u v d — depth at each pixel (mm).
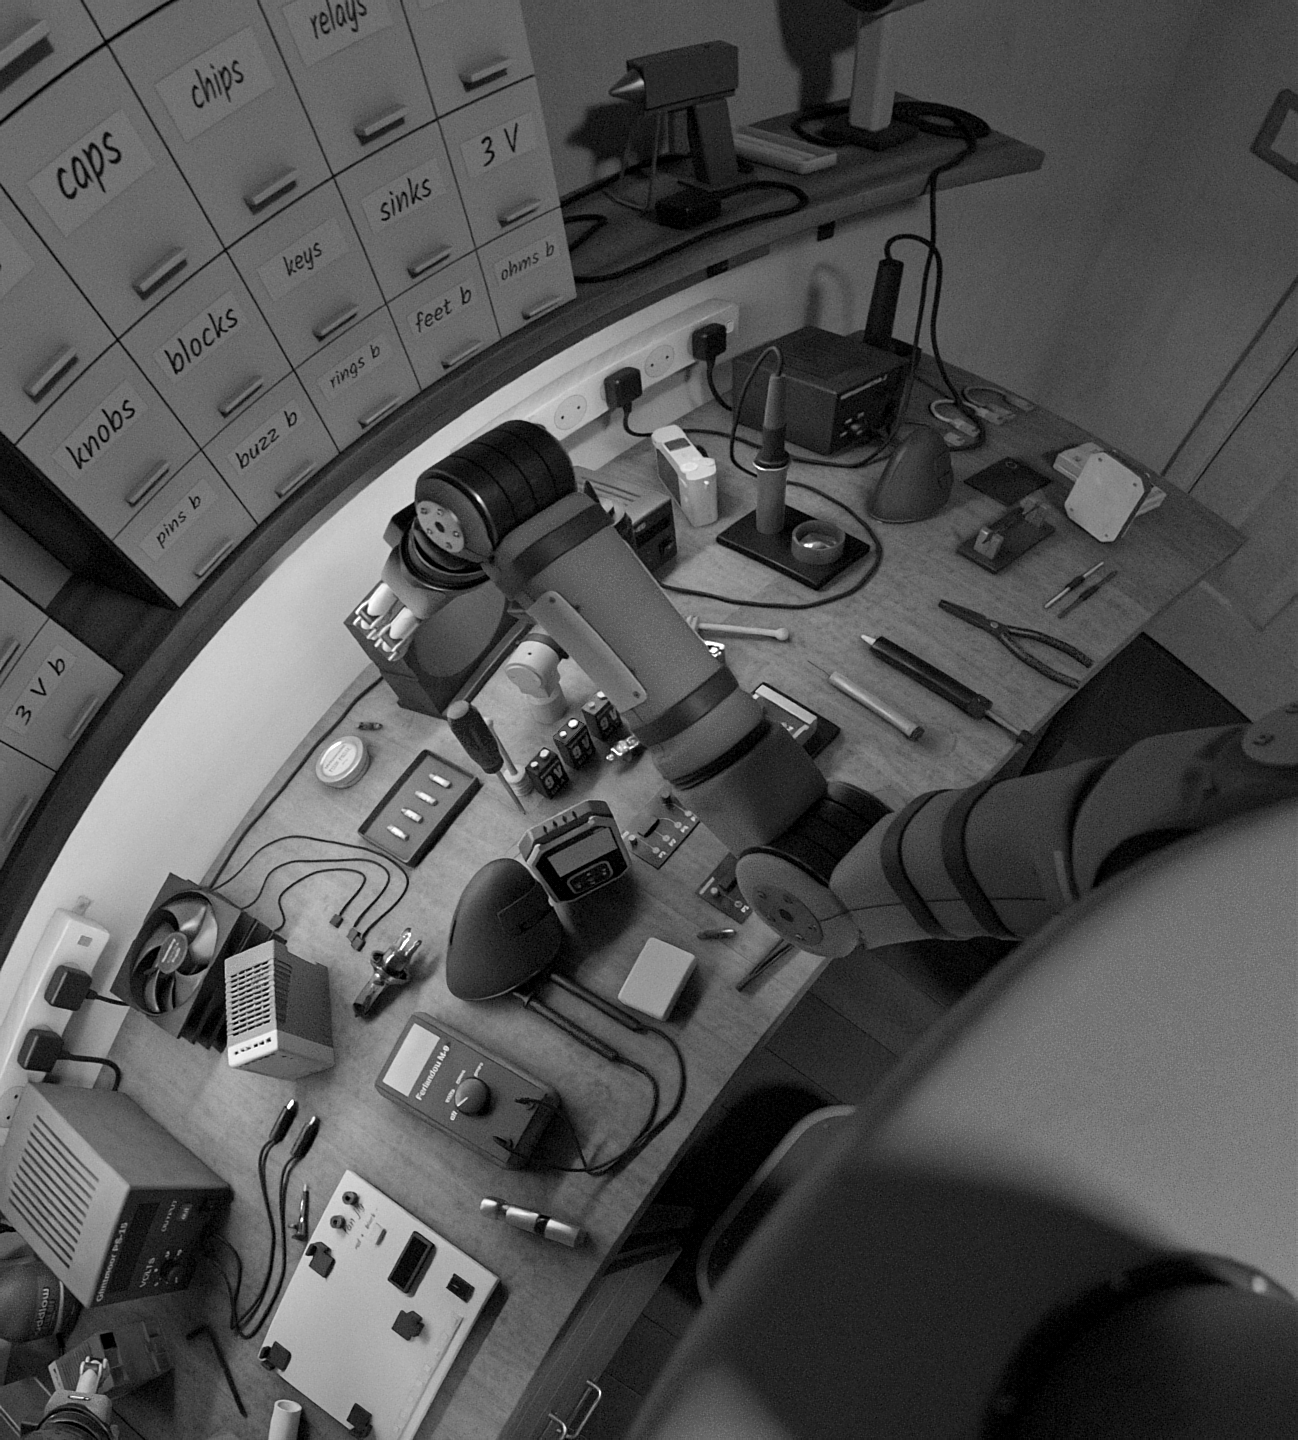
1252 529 858
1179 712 1354
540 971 541
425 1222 572
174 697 277
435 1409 604
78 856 298
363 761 455
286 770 449
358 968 515
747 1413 126
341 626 371
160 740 297
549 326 148
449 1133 537
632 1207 603
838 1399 128
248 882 469
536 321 142
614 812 529
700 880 555
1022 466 482
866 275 293
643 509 384
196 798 381
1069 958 120
